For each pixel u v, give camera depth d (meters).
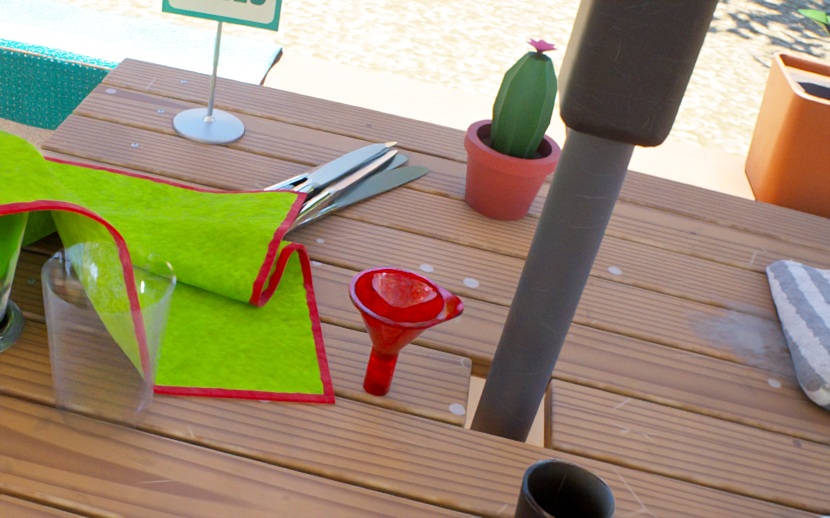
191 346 0.653
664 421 0.661
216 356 0.648
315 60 1.341
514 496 0.587
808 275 0.806
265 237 0.714
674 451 0.638
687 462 0.631
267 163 0.869
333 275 0.745
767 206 0.944
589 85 0.502
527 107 0.791
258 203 0.772
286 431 0.605
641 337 0.739
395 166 0.889
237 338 0.666
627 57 0.490
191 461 0.575
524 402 0.636
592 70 0.498
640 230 0.867
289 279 0.726
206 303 0.692
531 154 0.827
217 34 0.853
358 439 0.608
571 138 0.542
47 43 1.249
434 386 0.658
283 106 0.964
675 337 0.742
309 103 0.978
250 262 0.700
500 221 0.844
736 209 0.928
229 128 0.899
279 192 0.790
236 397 0.622
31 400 0.603
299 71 1.304
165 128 0.896
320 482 0.576
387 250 0.783
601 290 0.780
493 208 0.839
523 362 0.619
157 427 0.594
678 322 0.759
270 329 0.679
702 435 0.655
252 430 0.602
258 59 1.299
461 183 0.888
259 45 1.320
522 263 0.795
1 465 0.553
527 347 0.612
